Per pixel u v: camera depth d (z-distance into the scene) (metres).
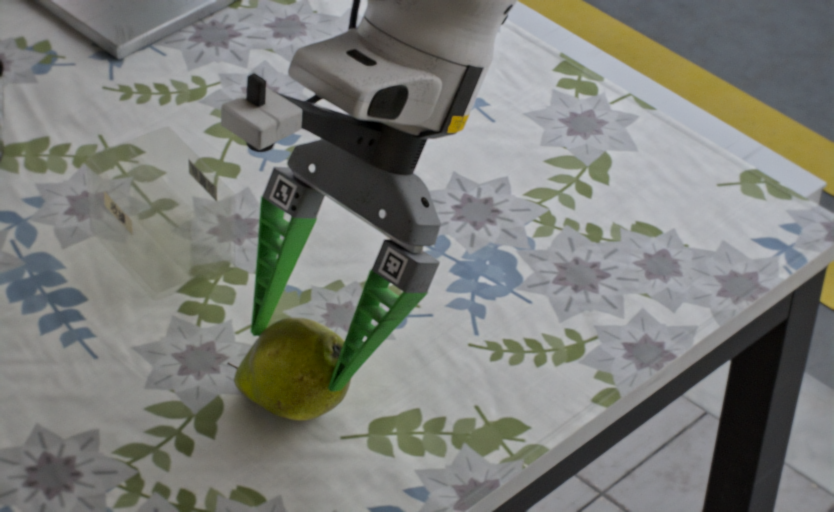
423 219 1.471
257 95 1.377
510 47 1.911
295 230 1.533
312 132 1.411
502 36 1.922
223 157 1.779
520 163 1.793
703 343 1.655
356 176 1.487
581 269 1.701
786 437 1.894
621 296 1.680
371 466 1.536
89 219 1.715
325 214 1.734
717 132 1.842
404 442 1.555
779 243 1.735
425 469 1.537
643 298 1.680
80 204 1.727
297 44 1.898
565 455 1.579
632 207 1.759
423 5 1.431
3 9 1.914
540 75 1.883
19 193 1.734
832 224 1.756
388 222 1.472
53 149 1.776
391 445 1.552
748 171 1.800
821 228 1.752
